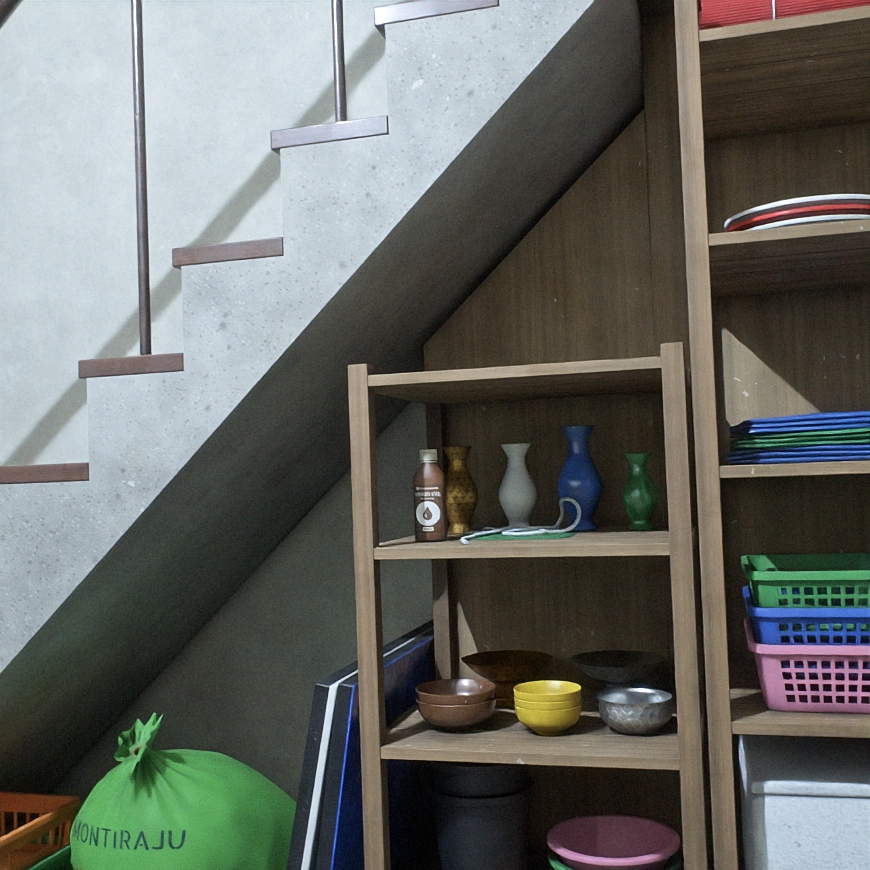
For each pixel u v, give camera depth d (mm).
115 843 1876
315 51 2726
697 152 1625
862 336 2048
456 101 1702
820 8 1652
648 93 2174
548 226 2224
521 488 2065
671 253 2152
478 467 2252
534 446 2219
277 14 2758
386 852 1747
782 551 2078
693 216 1624
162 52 2849
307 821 1785
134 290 2854
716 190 2131
